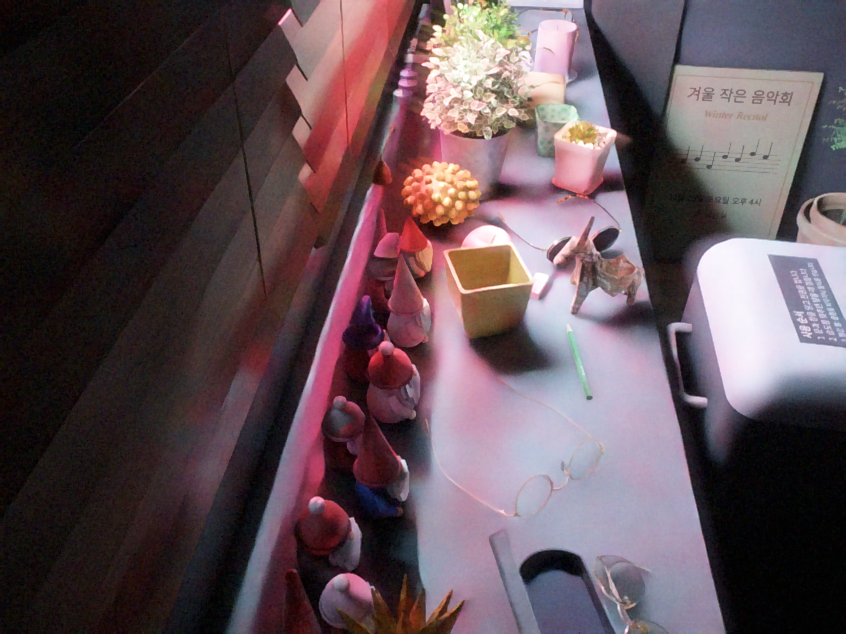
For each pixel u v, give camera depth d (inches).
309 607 17.48
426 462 29.01
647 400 31.89
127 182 13.62
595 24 78.06
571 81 58.93
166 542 16.79
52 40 11.66
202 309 18.48
